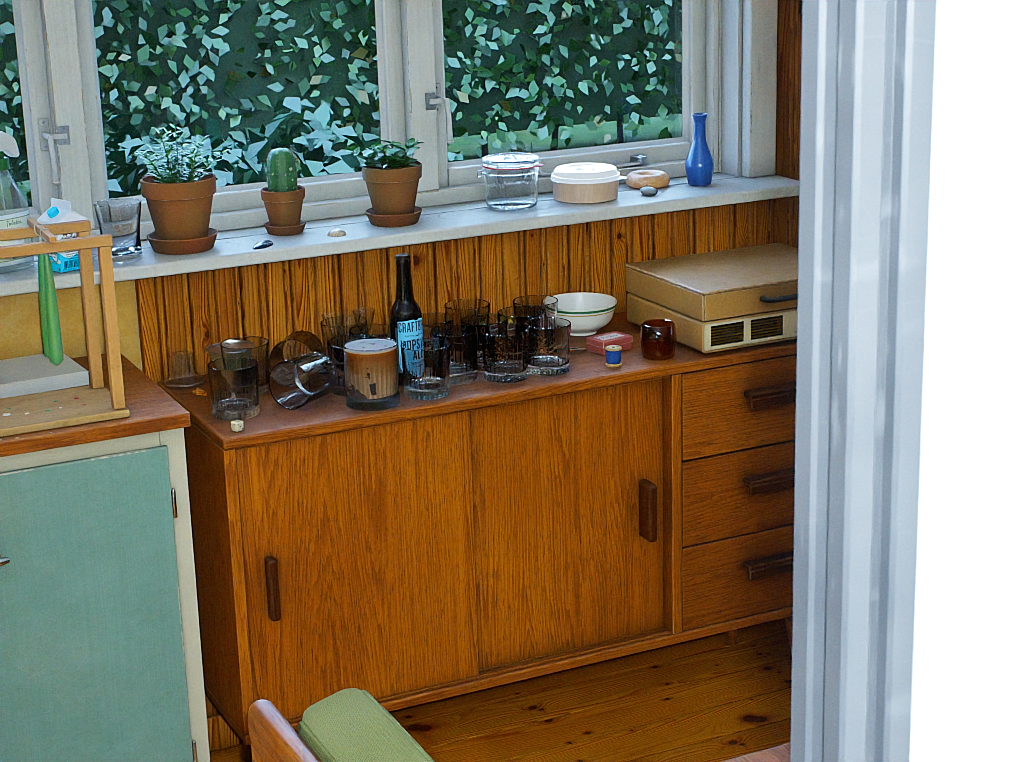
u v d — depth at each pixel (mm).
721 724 3605
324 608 3156
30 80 3225
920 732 635
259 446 3033
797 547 626
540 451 3293
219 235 3373
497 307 3613
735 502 3470
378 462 3135
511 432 3257
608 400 3329
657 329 3504
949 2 567
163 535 2981
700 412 3386
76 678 2974
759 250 3656
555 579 3371
